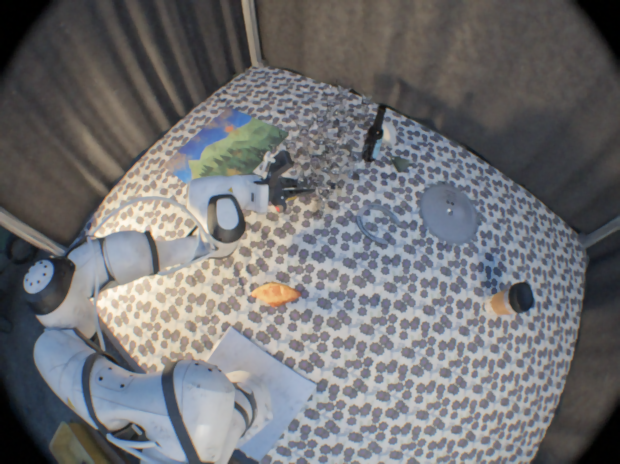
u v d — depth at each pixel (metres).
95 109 0.593
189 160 0.853
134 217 0.759
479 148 0.875
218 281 0.678
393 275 0.690
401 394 0.556
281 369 0.576
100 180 0.741
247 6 0.796
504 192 0.819
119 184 0.819
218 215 0.506
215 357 0.582
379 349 0.608
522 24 0.396
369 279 0.686
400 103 0.935
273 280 0.683
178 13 0.613
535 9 0.326
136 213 0.765
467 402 0.531
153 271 0.451
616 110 0.323
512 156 0.773
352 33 0.784
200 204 0.515
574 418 0.367
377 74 0.868
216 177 0.550
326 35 0.826
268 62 1.098
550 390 0.505
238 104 0.982
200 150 0.872
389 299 0.662
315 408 0.545
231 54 0.985
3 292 1.187
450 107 0.808
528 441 0.437
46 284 0.236
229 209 0.521
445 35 0.596
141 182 0.819
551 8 0.283
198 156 0.860
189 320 0.630
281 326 0.632
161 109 0.835
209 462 0.211
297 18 0.814
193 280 0.677
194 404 0.225
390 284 0.680
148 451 0.191
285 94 1.006
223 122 0.933
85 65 0.458
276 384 0.560
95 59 0.472
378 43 0.751
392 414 0.533
